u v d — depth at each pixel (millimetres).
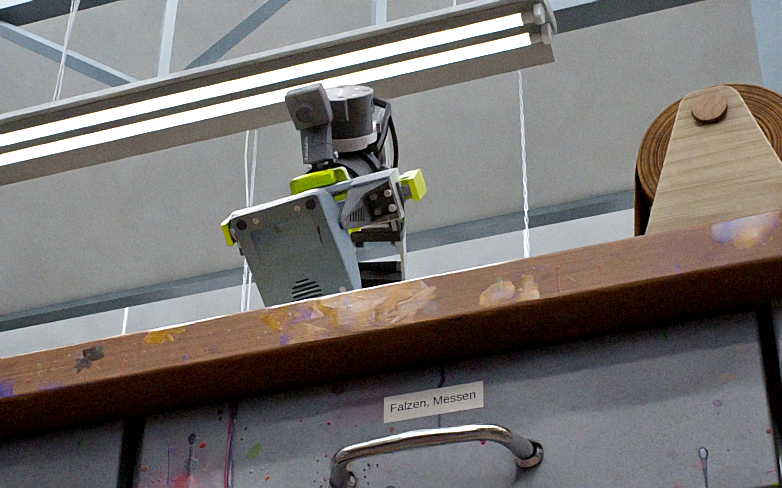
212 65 4083
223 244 7047
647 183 1187
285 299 1391
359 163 1547
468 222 6809
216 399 1172
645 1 4752
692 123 1145
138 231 7073
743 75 6281
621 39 6271
